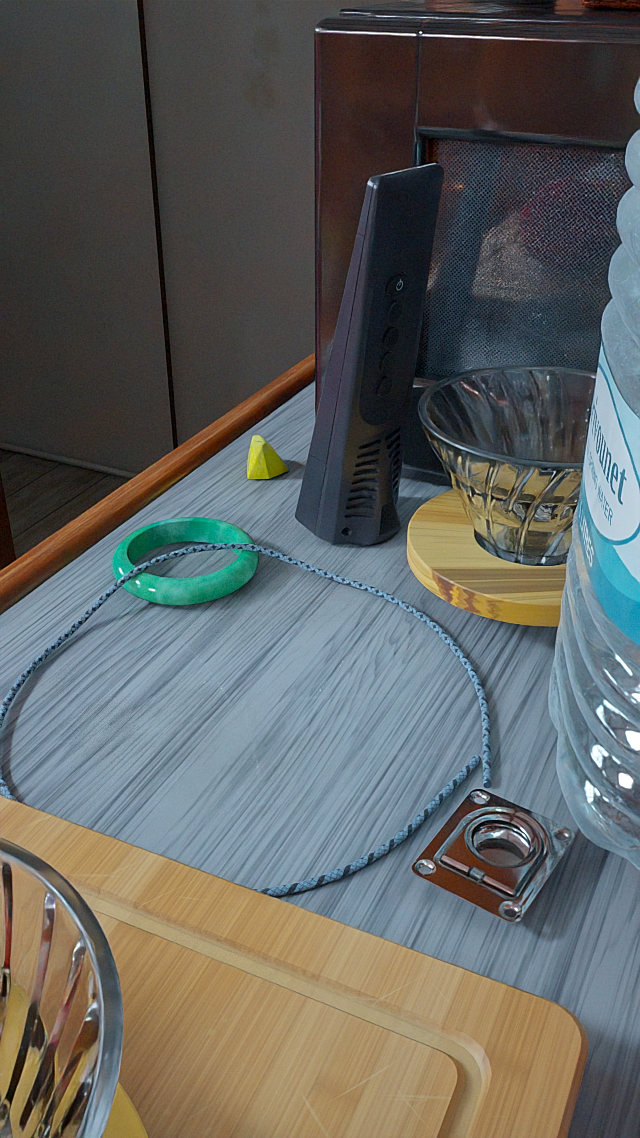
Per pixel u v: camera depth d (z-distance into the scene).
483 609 0.457
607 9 0.513
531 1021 0.282
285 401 0.719
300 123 2.020
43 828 0.343
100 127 2.195
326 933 0.307
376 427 0.516
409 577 0.520
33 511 2.475
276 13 1.940
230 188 2.152
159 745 0.411
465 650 0.466
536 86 0.466
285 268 2.183
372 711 0.430
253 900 0.318
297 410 0.704
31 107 2.248
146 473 0.607
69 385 2.579
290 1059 0.272
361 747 0.410
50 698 0.437
